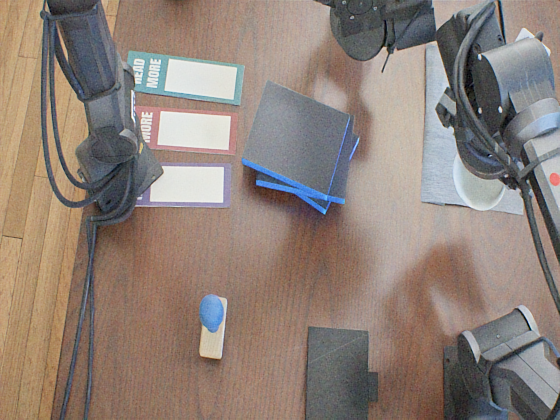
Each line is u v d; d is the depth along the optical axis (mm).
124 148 989
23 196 2100
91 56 865
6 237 2064
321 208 1100
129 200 1099
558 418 756
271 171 1082
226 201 1107
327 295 1072
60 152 854
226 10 1205
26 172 2122
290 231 1099
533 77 714
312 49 1188
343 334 1037
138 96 1156
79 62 870
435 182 1123
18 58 2229
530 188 894
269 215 1105
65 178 2120
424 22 898
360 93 1167
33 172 2122
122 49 1179
